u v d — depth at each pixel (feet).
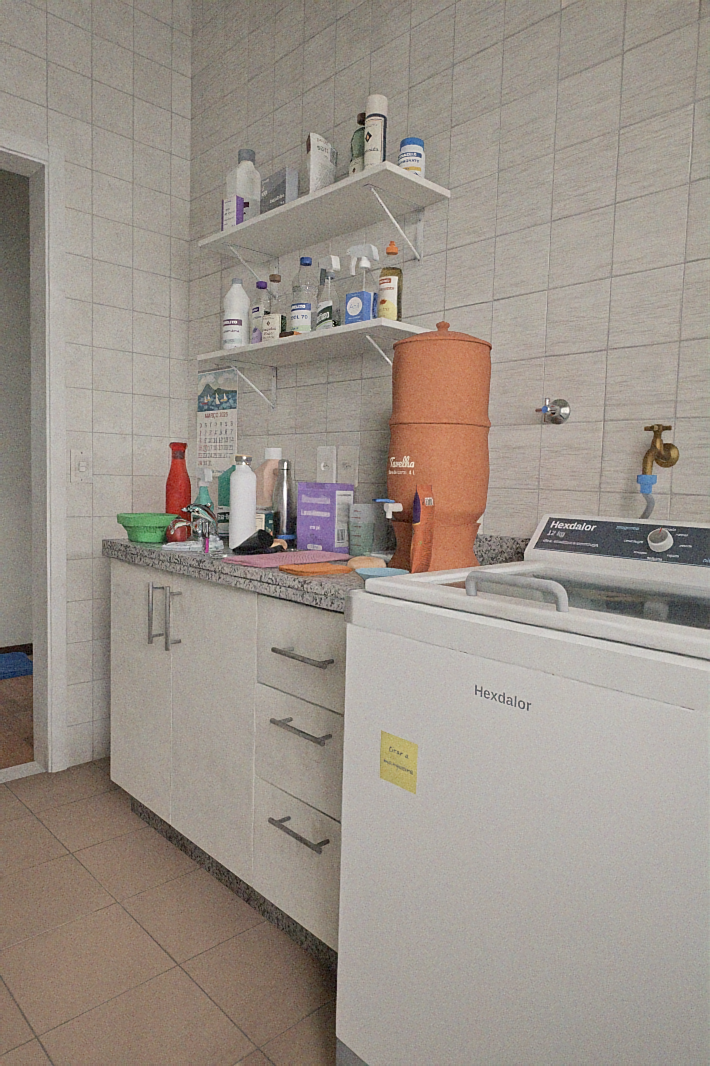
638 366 4.800
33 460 8.282
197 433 8.949
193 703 5.924
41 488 8.121
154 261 8.689
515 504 5.554
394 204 6.091
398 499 5.078
